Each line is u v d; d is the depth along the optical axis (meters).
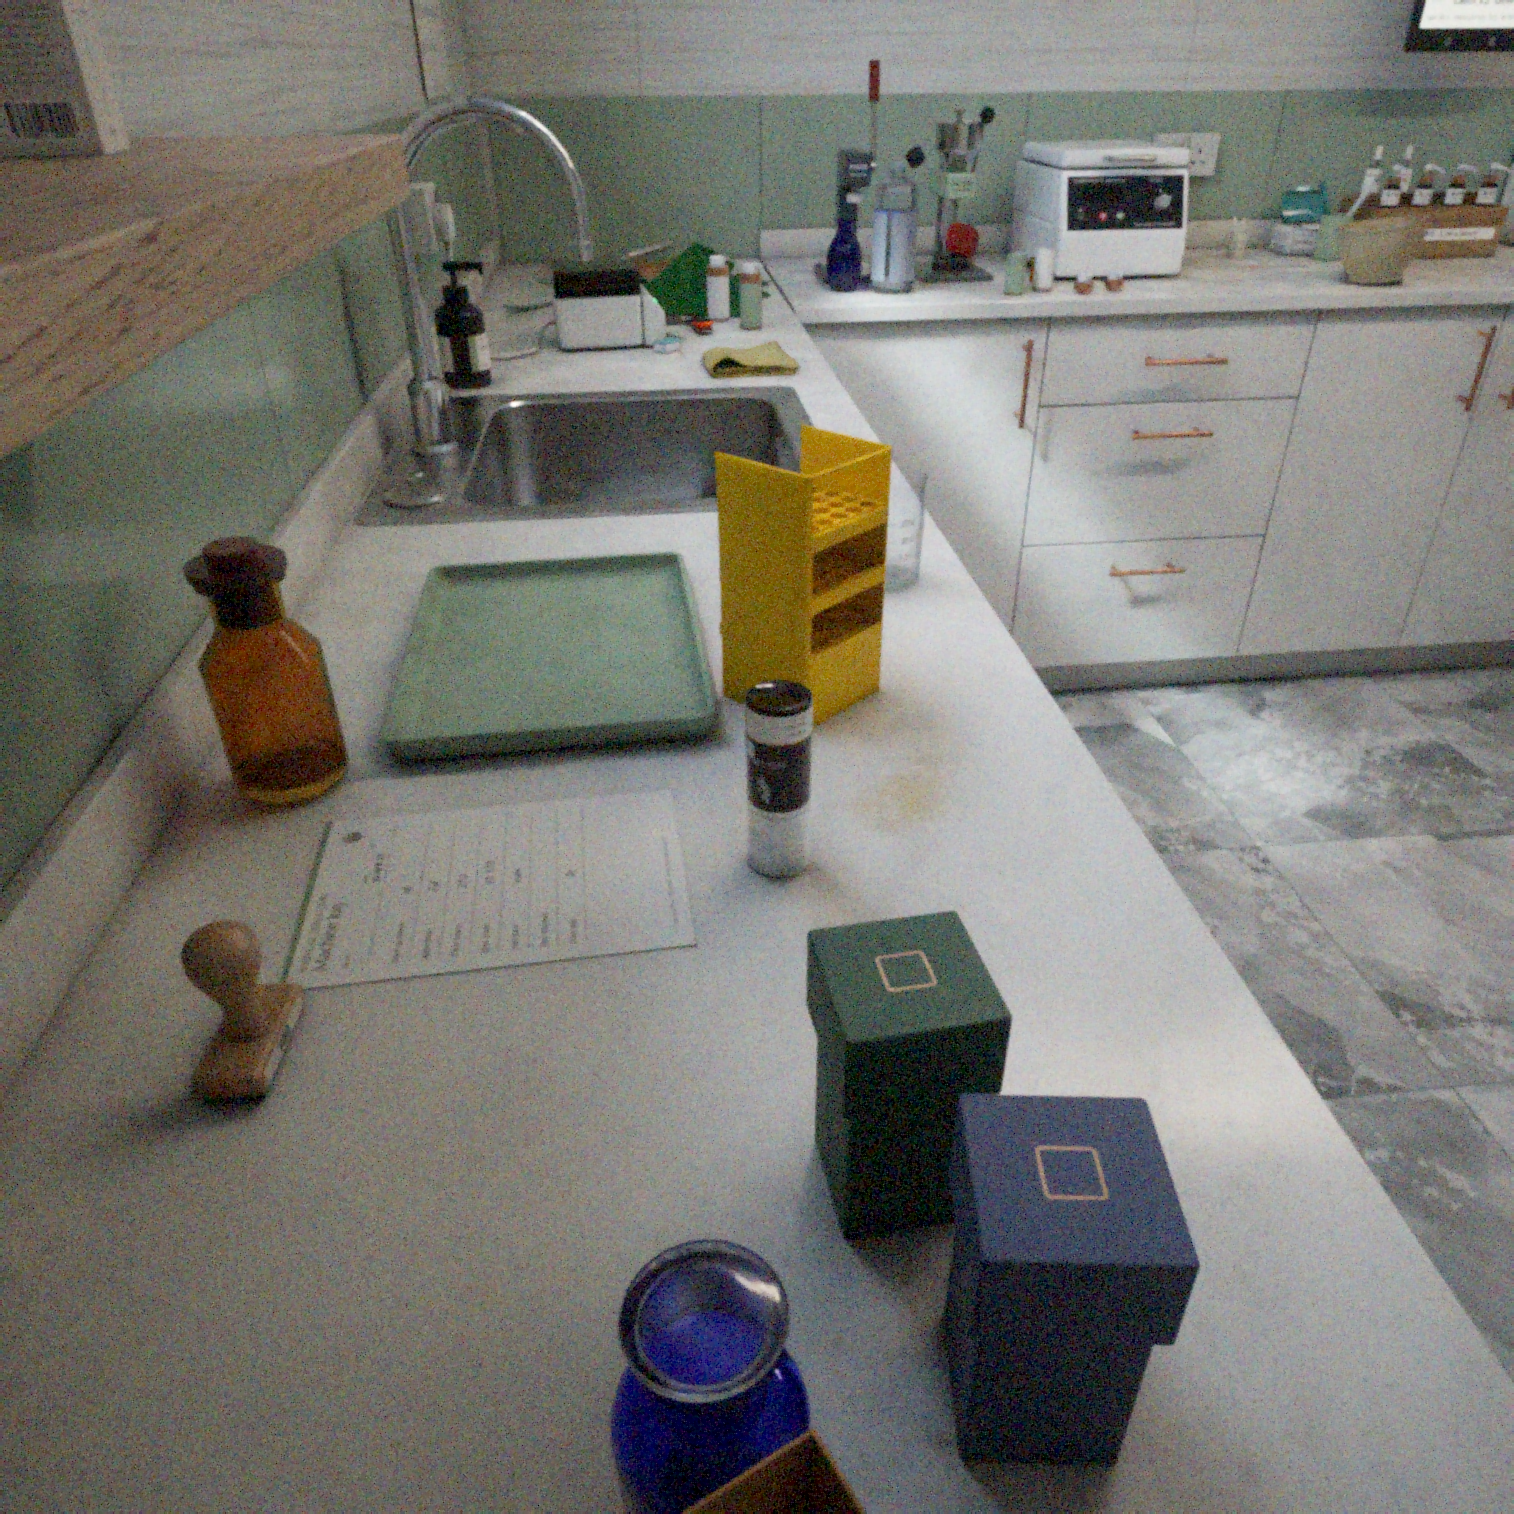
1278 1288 0.420
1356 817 2.235
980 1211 0.318
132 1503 0.360
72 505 0.616
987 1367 0.338
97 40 0.472
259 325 0.938
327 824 0.677
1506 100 2.596
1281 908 1.998
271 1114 0.492
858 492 0.760
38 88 0.449
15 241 0.242
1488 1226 1.454
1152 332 2.197
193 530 0.776
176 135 0.800
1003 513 2.364
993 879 0.630
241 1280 0.425
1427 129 2.610
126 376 0.259
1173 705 2.625
